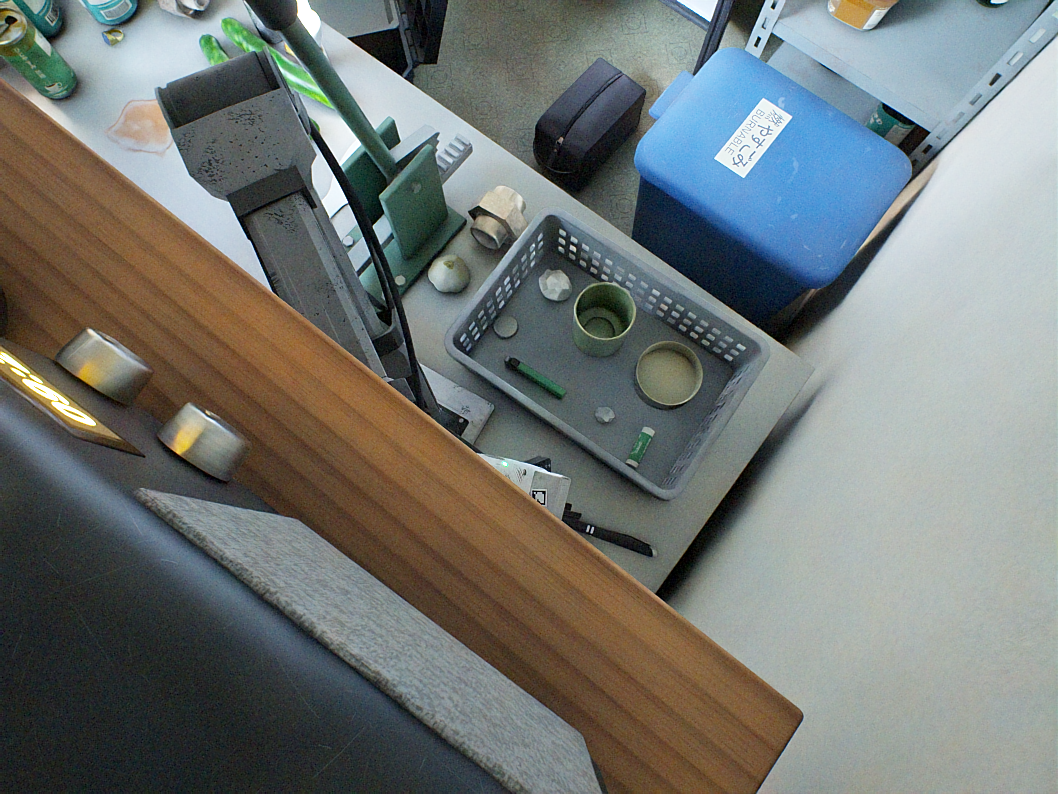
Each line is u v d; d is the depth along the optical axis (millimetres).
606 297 792
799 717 270
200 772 123
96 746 124
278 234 458
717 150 1177
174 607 134
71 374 234
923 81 1316
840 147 1180
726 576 638
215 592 140
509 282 801
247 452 239
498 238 815
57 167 325
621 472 710
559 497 550
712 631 563
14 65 839
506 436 803
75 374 229
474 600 279
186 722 125
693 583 735
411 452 294
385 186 798
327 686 135
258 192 454
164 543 144
